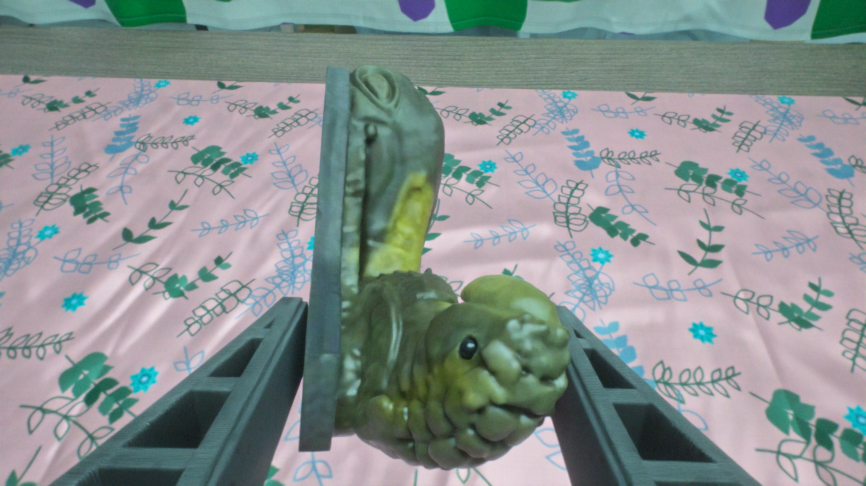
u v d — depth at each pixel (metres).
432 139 0.128
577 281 0.312
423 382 0.083
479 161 0.389
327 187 0.116
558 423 0.085
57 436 0.252
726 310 0.297
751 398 0.262
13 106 0.444
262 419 0.073
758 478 0.236
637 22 0.511
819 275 0.313
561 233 0.339
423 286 0.101
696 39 0.761
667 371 0.272
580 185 0.370
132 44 0.517
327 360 0.086
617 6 0.506
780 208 0.352
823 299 0.302
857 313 0.295
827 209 0.351
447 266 0.321
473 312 0.080
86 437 0.252
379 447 0.094
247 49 0.508
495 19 0.530
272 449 0.079
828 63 0.479
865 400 0.260
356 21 0.536
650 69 0.475
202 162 0.391
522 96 0.447
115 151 0.401
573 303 0.301
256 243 0.335
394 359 0.092
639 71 0.473
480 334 0.077
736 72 0.470
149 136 0.413
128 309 0.302
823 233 0.336
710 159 0.387
